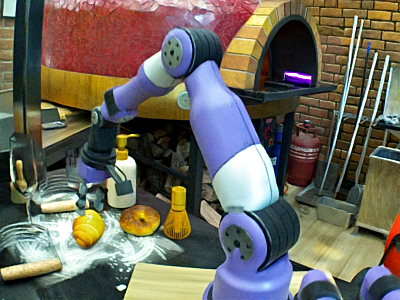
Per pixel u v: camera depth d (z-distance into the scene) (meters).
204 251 0.648
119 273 0.538
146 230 0.671
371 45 2.992
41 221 0.651
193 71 0.390
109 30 1.571
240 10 1.704
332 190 3.016
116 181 0.551
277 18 1.773
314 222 2.466
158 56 0.424
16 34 0.798
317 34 2.268
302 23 2.041
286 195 2.936
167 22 1.572
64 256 0.550
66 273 0.504
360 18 3.040
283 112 2.058
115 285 0.503
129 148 2.219
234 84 1.639
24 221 0.633
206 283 0.530
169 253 0.625
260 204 0.337
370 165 2.209
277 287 0.329
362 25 2.991
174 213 0.683
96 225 0.620
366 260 1.954
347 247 2.115
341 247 2.115
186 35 0.381
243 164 0.341
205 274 0.555
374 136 3.032
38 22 0.833
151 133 2.333
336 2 3.156
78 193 0.585
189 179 1.775
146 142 2.157
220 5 1.653
